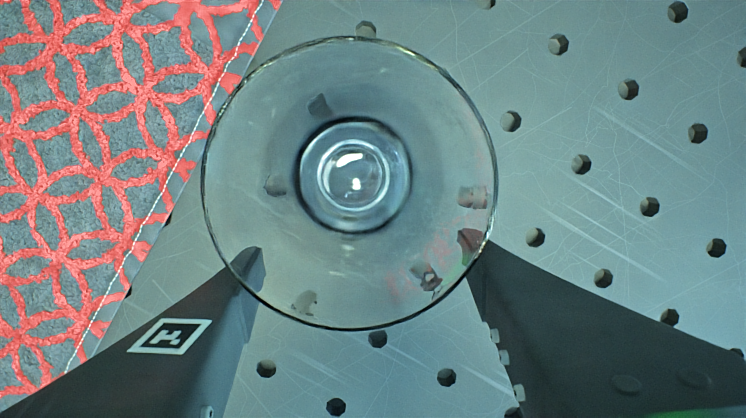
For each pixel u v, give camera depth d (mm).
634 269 305
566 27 289
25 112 284
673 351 88
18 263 294
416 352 309
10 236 292
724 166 299
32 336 299
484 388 312
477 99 292
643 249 304
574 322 100
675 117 296
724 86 294
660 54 291
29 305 297
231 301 122
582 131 295
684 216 302
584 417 77
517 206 300
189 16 280
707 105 295
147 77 283
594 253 304
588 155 297
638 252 304
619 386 81
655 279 306
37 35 280
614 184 299
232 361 118
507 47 289
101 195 290
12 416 87
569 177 298
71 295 296
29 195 289
